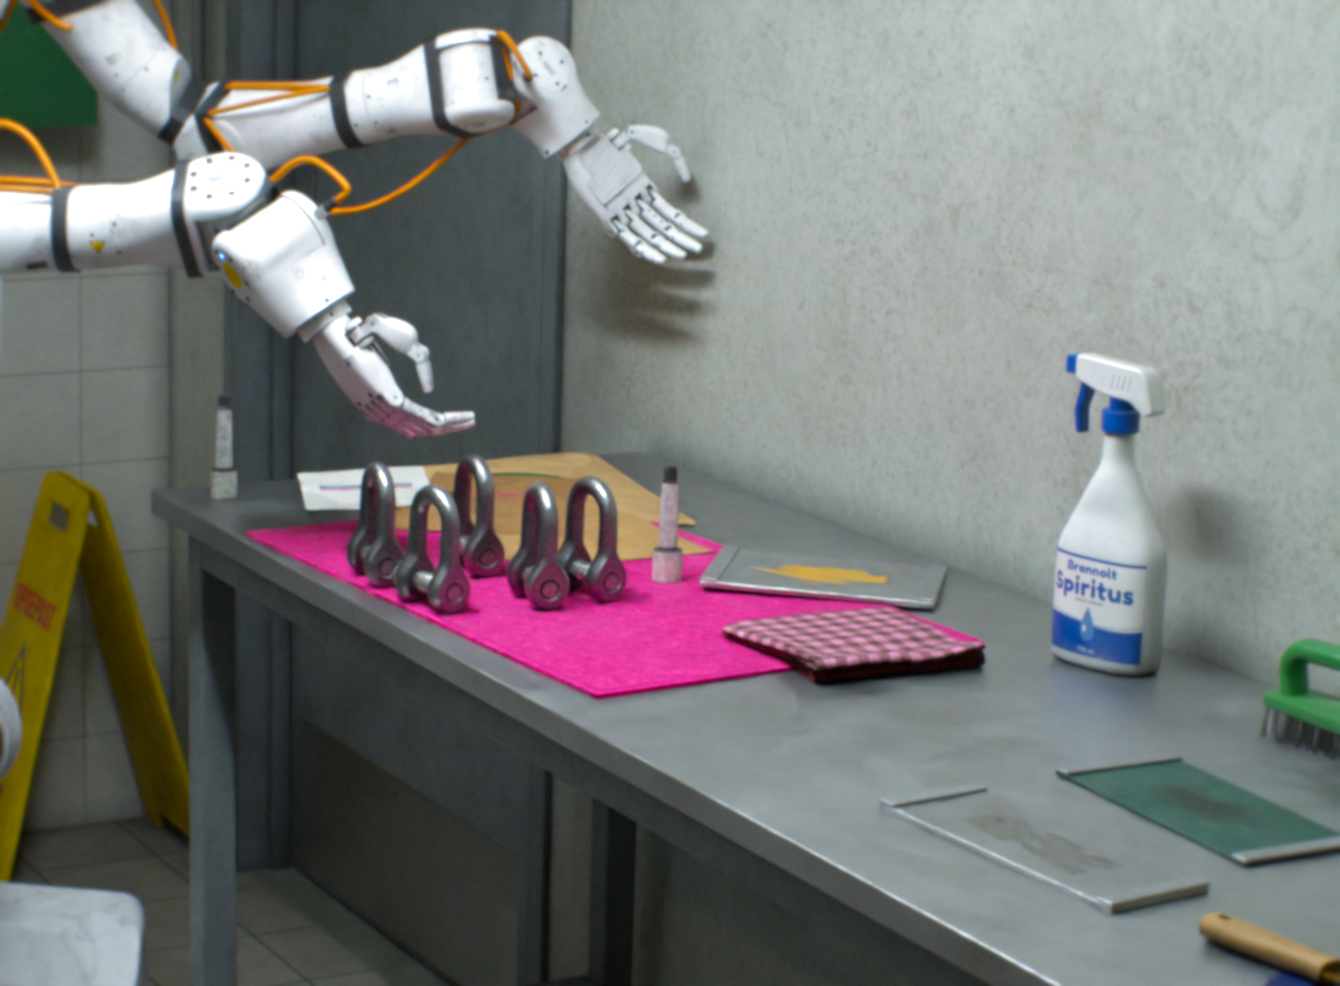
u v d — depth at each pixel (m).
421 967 4.393
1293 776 2.355
